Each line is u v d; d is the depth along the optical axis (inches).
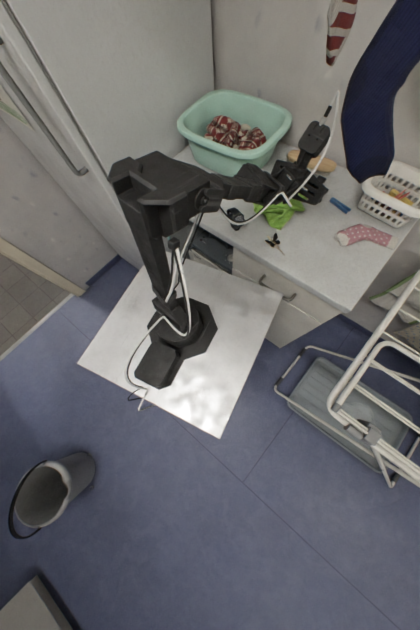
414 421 47.56
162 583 41.77
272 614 39.30
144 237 10.00
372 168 12.79
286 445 47.81
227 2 22.72
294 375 52.49
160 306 17.50
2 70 16.44
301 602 39.54
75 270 57.50
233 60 26.43
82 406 53.68
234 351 23.15
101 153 24.06
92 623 40.63
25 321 62.63
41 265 49.19
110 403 53.44
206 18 23.60
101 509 46.40
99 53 18.93
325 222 25.19
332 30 12.78
